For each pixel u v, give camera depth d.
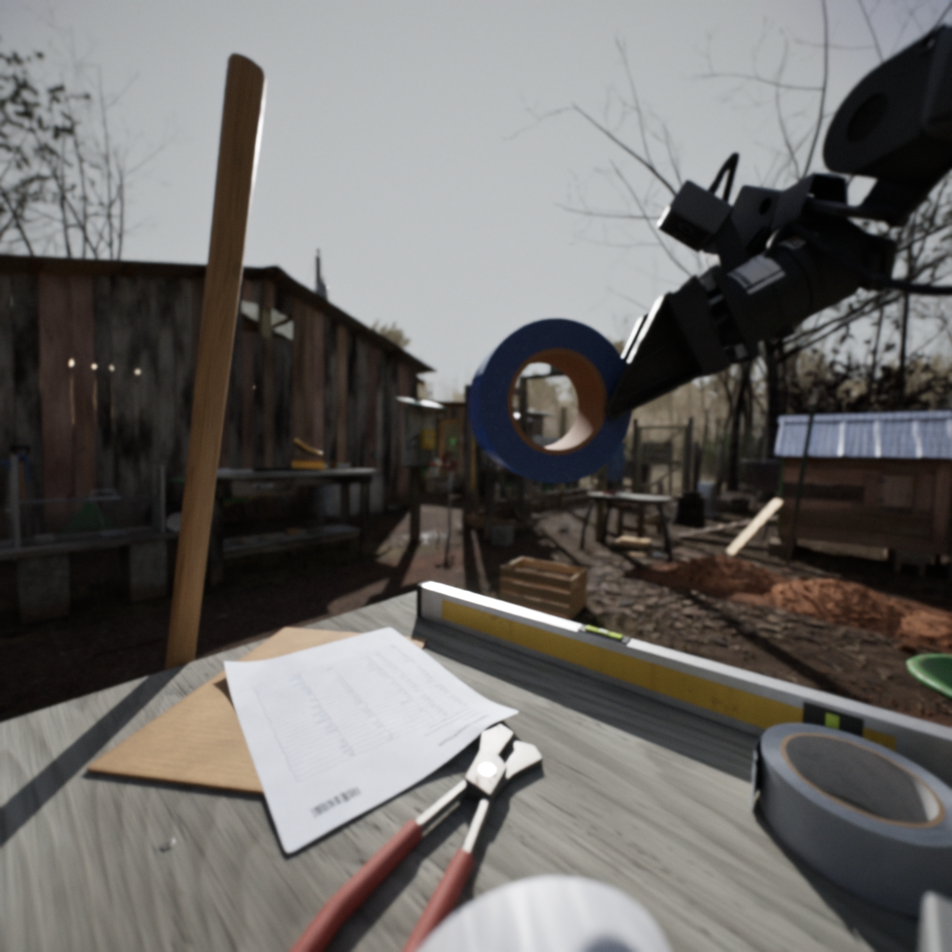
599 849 0.282
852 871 0.256
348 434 7.059
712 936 0.232
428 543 4.661
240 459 5.782
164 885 0.254
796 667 2.061
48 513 4.379
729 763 0.364
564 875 0.265
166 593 2.822
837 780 0.332
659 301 0.304
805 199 0.302
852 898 0.254
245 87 0.353
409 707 0.432
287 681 0.473
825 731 0.341
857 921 0.241
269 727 0.394
